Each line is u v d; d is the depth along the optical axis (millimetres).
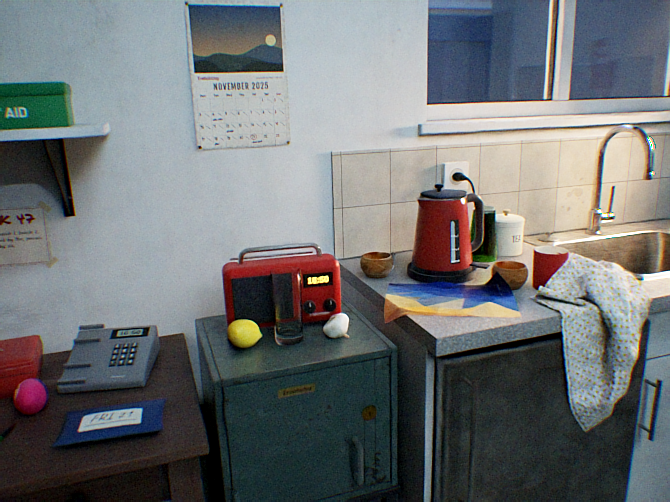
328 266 1238
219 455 1103
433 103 1810
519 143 1766
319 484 1183
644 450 1470
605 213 1848
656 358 1395
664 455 1504
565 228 1914
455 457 1197
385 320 1248
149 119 1396
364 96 1567
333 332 1189
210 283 1554
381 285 1419
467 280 1422
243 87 1449
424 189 1694
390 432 1216
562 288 1298
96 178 1389
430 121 1762
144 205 1443
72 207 1383
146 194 1438
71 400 1204
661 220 2028
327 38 1493
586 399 1260
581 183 1888
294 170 1553
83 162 1370
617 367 1211
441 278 1403
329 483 1191
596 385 1256
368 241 1674
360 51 1531
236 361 1118
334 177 1588
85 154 1367
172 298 1528
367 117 1586
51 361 1391
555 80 1929
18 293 1394
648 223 1988
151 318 1523
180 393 1221
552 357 1219
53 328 1443
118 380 1243
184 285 1531
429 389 1178
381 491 1238
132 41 1339
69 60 1305
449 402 1154
